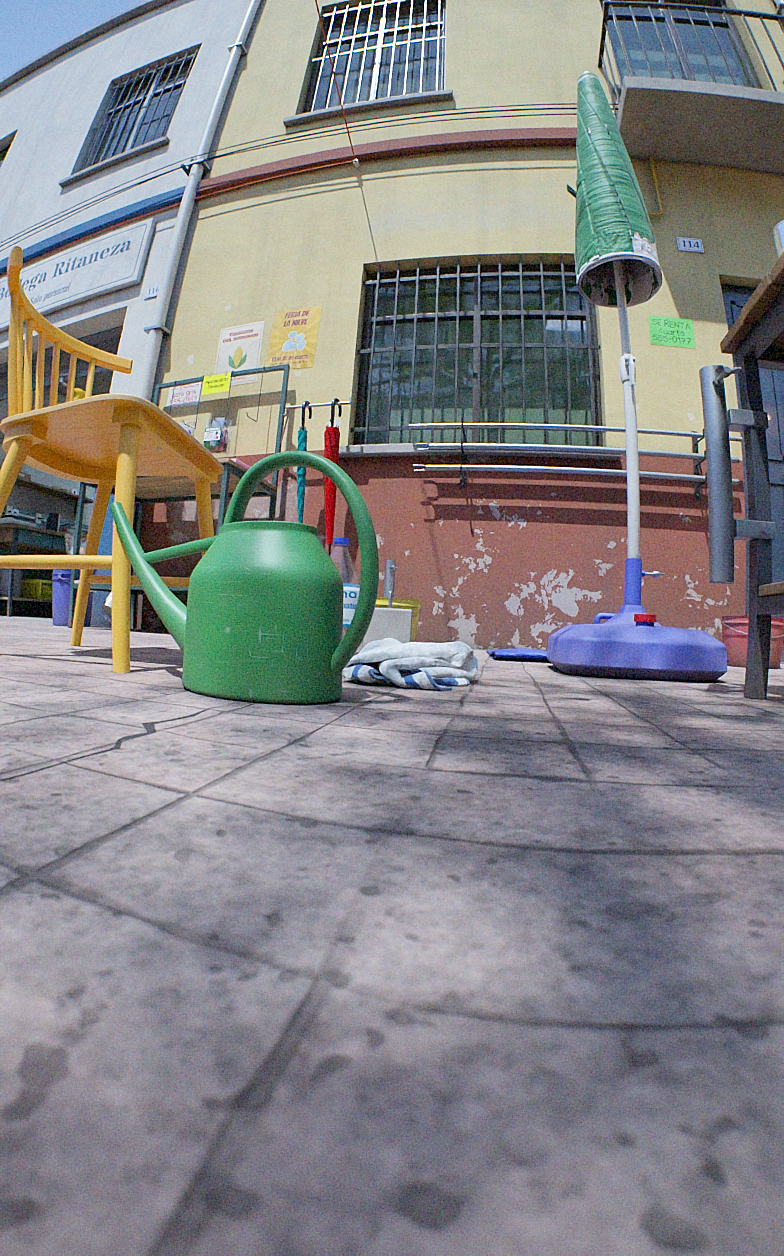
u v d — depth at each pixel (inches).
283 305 102.19
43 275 118.56
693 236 83.03
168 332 107.57
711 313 82.89
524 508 91.29
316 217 101.03
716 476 28.74
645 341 86.04
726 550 28.48
